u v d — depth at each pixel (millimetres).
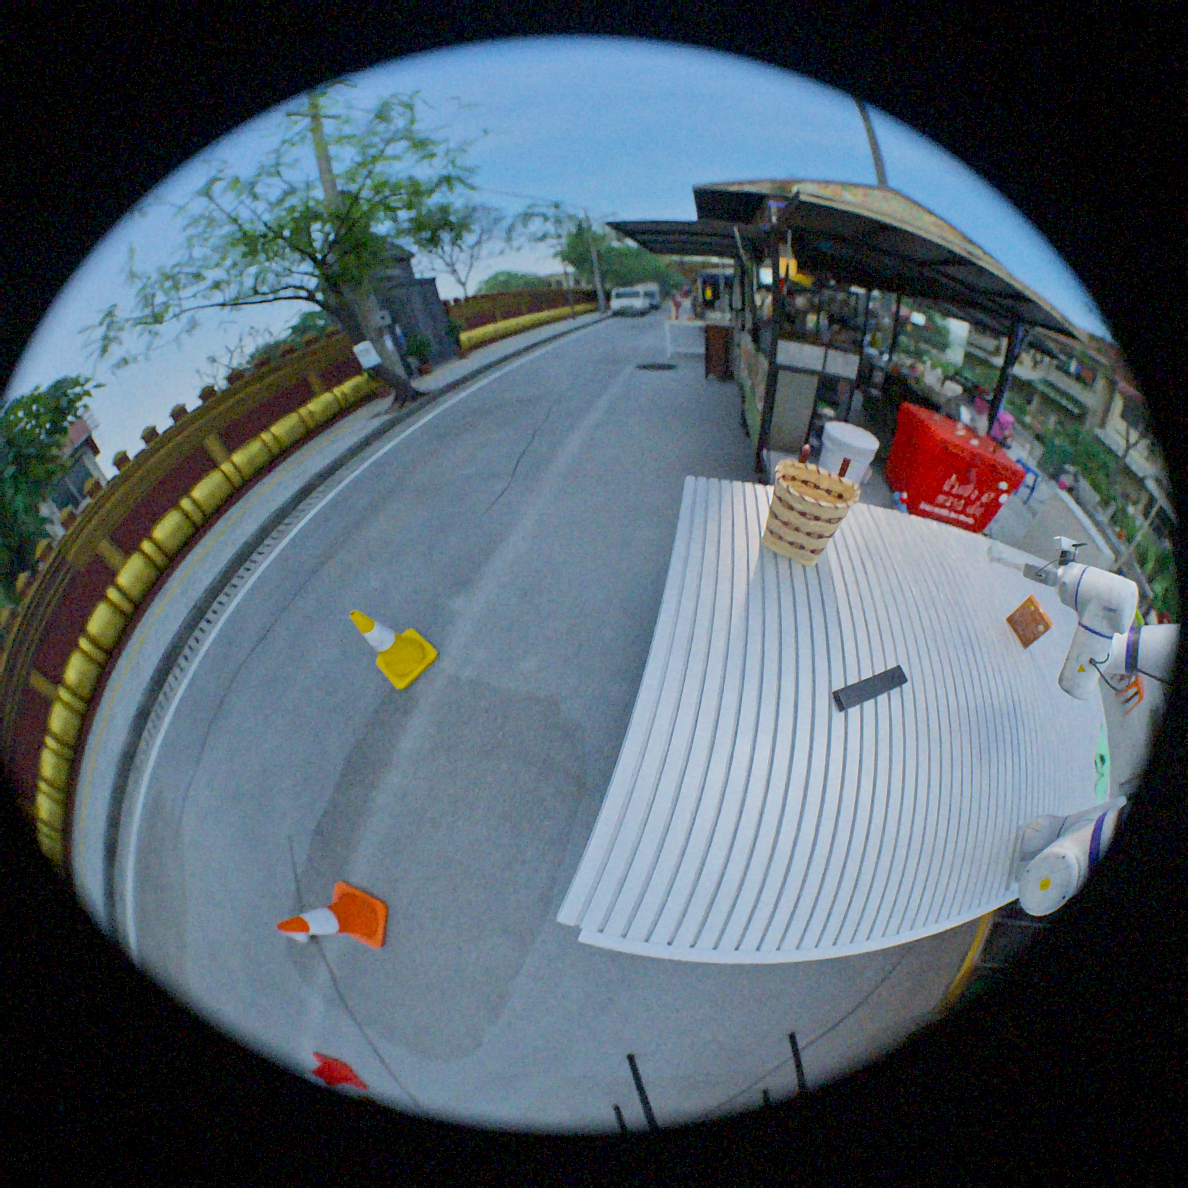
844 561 731
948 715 407
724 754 504
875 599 638
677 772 499
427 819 1024
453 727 1297
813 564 734
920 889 186
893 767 388
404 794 1100
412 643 1532
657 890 360
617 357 5460
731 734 525
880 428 1949
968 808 248
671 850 407
